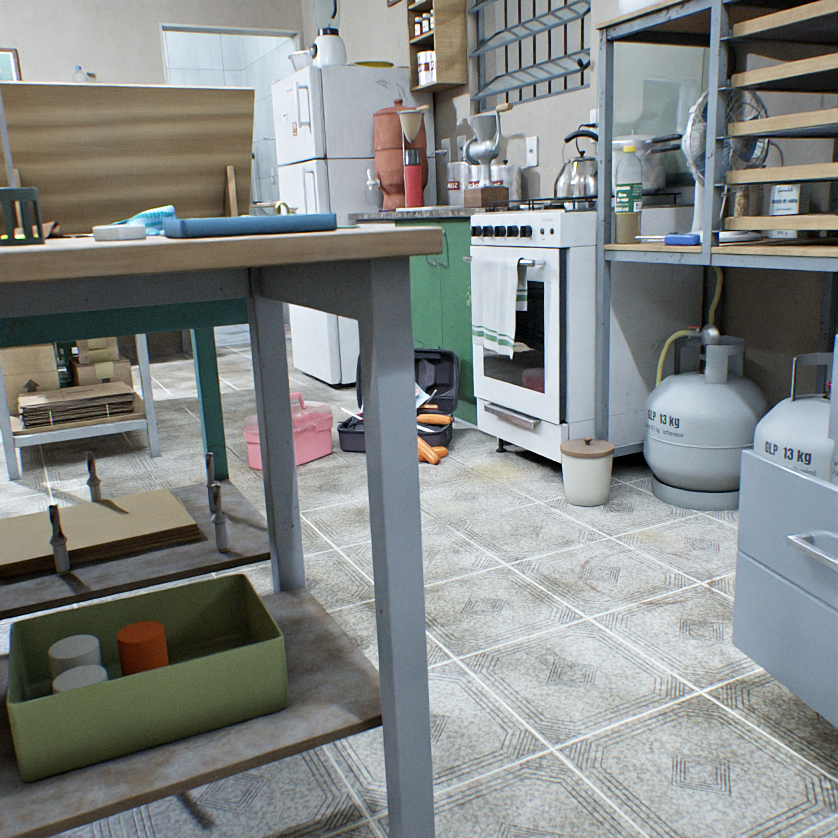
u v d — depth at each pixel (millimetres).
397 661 1047
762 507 1338
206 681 1079
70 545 1686
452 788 1297
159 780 1007
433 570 2084
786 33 2000
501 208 2937
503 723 1454
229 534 1784
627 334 2617
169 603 1281
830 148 2273
